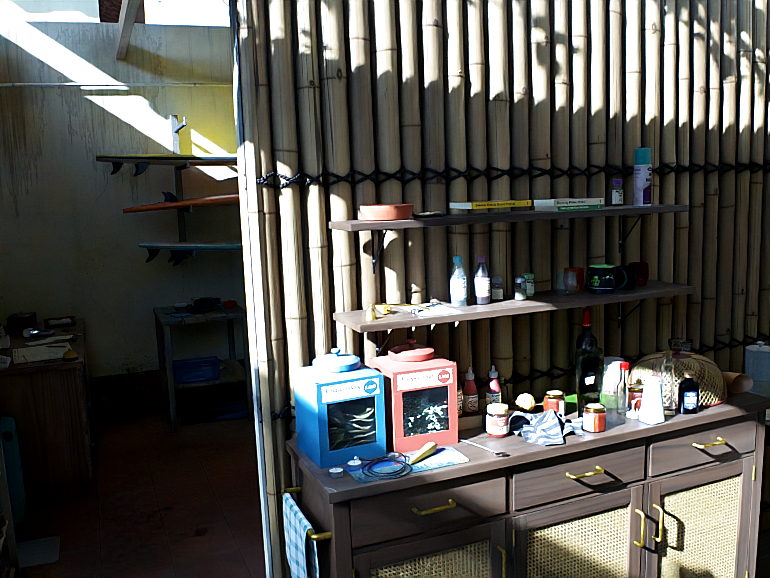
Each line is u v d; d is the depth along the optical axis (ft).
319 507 6.540
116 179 17.049
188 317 16.144
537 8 7.845
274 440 7.299
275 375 7.232
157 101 17.178
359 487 6.041
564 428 7.129
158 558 10.524
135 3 11.858
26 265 16.526
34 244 16.536
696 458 7.583
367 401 7.003
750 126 9.274
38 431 12.411
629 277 8.825
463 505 6.521
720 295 9.475
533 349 8.450
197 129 17.617
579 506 7.063
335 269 7.368
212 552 10.668
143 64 16.948
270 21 6.816
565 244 8.362
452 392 6.893
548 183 8.176
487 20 7.703
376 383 6.600
